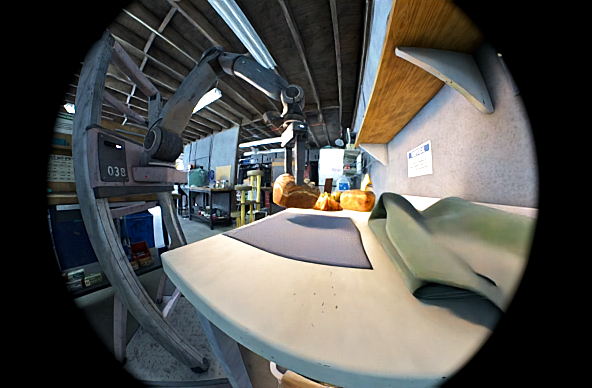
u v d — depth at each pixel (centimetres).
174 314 40.6
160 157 33.0
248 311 7.1
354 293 9.0
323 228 28.7
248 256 15.3
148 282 65.9
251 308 7.4
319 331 5.7
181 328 34.7
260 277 11.4
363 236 23.2
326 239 22.1
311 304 8.2
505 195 8.7
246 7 55.8
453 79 12.6
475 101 11.2
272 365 21.2
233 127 288.8
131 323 29.3
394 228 14.3
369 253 16.2
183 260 11.4
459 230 12.7
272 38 91.8
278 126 309.3
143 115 165.4
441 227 15.0
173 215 50.2
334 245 19.5
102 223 14.2
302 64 129.6
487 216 9.4
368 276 11.1
